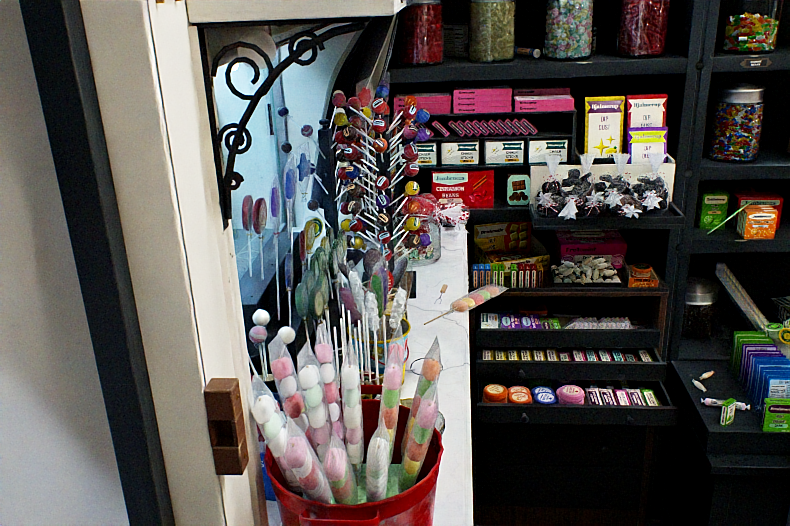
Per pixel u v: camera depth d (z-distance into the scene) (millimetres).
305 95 2186
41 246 709
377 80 2014
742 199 2222
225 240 809
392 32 1966
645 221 1984
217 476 796
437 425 1264
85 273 682
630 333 2188
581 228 2008
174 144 682
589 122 2122
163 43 659
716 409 2062
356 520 823
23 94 655
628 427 2356
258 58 753
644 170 2075
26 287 727
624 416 2030
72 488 814
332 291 1677
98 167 649
